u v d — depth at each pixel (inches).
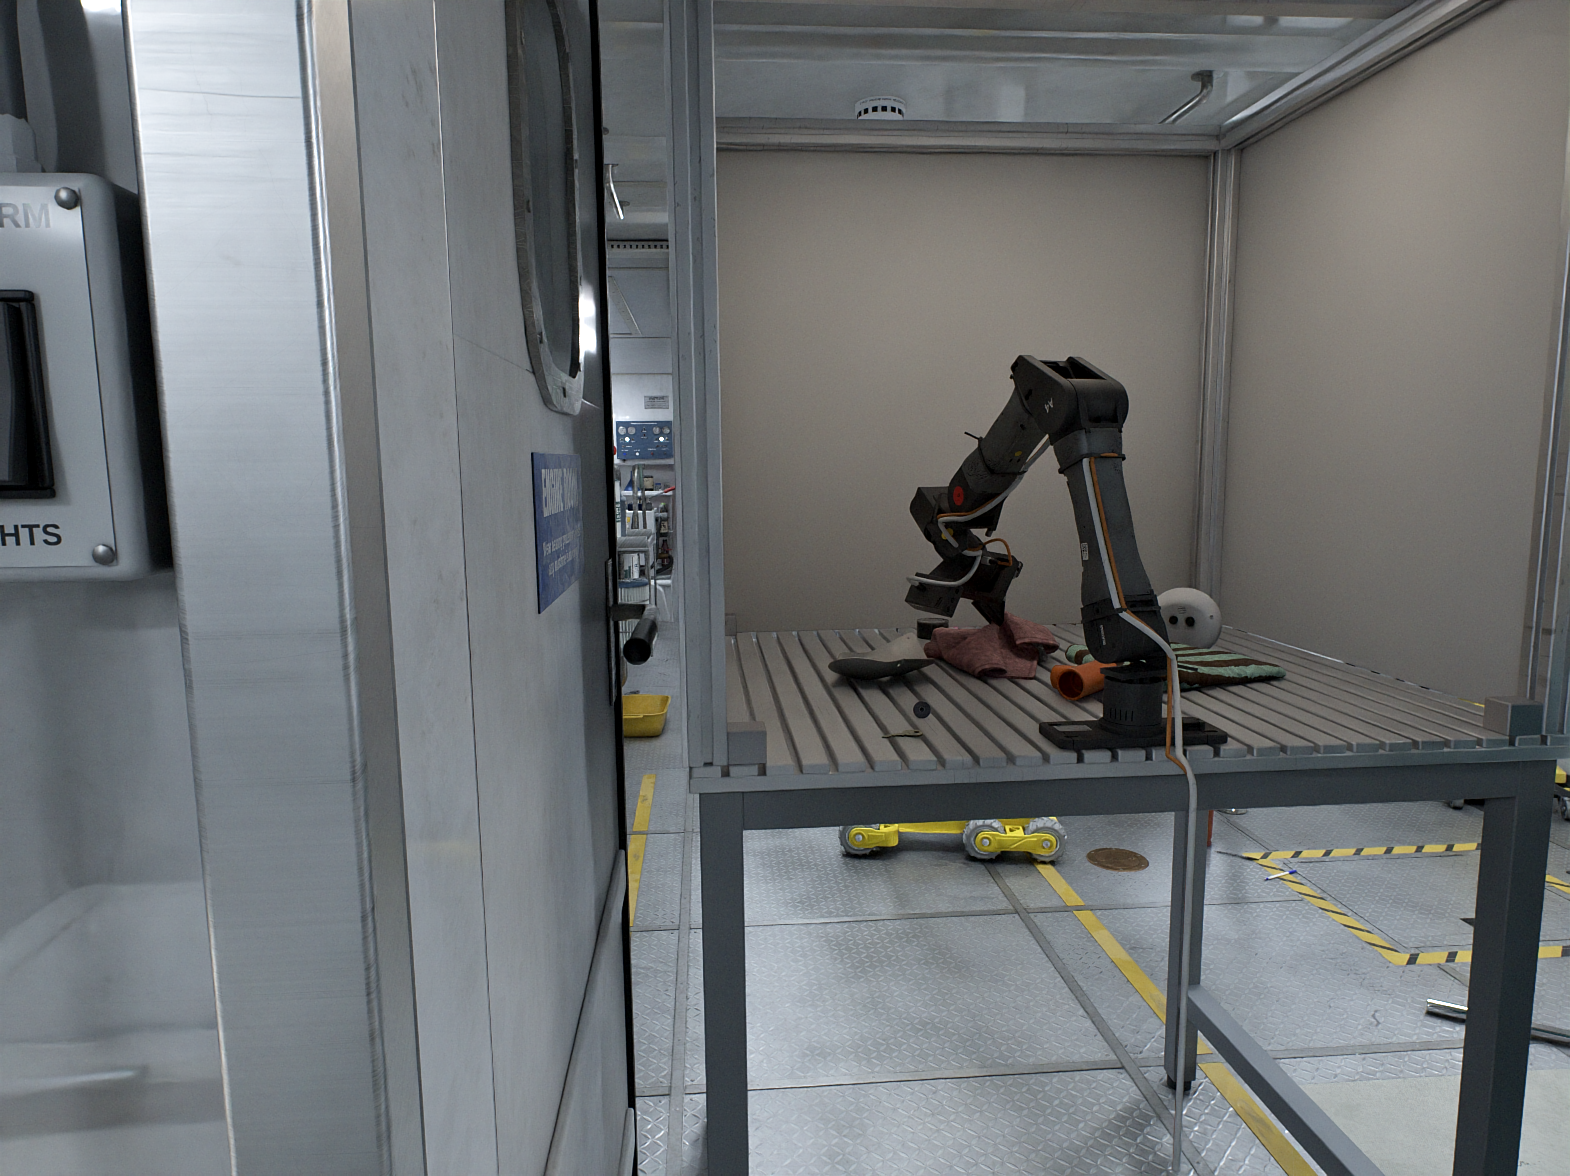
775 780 39.65
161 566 11.55
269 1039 11.88
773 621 70.29
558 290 41.50
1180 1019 38.35
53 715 12.52
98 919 12.91
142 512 11.14
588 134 49.07
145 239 10.62
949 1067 79.00
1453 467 49.05
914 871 116.63
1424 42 49.96
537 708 30.98
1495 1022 44.51
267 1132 12.03
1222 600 70.98
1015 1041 82.41
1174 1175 66.85
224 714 11.33
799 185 66.50
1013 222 68.03
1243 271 67.30
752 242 66.72
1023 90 77.28
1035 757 40.47
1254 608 66.91
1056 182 67.93
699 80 35.91
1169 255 69.26
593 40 51.14
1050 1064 79.11
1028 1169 67.57
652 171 97.64
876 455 69.35
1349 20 65.48
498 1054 24.39
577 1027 38.12
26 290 10.43
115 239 10.74
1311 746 41.46
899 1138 70.81
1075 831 128.51
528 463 30.34
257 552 11.12
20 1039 13.04
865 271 67.62
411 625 13.53
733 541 69.29
